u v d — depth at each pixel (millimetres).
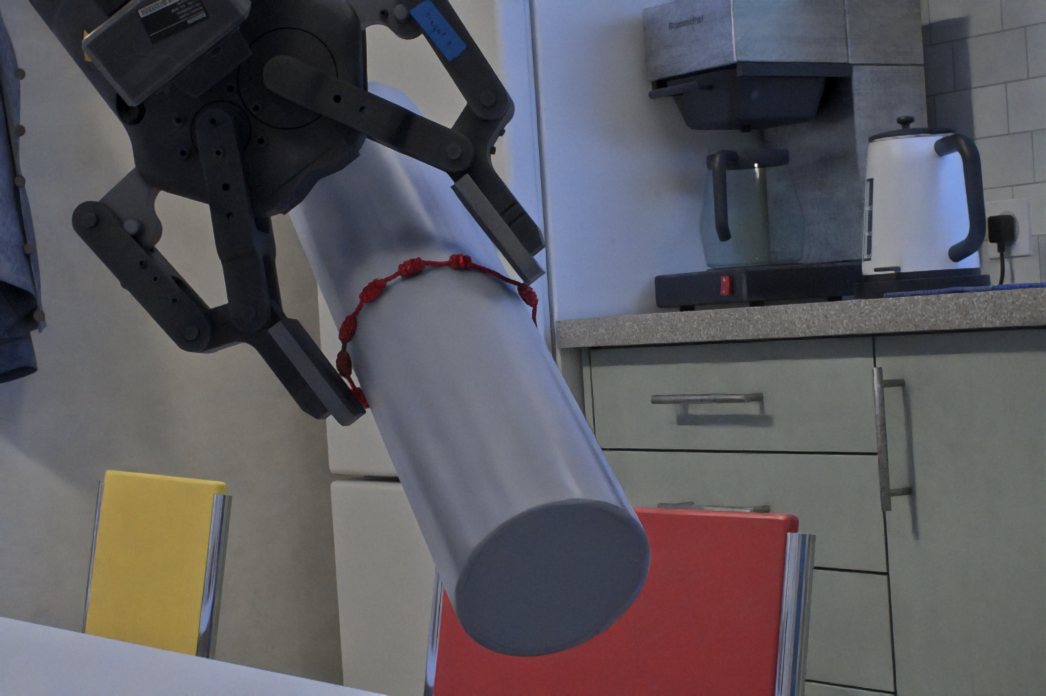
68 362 3741
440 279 704
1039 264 3284
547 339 3242
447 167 701
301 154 706
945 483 2643
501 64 3201
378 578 3582
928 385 2656
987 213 3356
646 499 3138
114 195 718
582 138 3269
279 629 3940
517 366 671
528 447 639
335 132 705
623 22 3314
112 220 710
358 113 699
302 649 3963
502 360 672
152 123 710
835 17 3227
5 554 3674
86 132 3769
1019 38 3289
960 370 2611
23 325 3590
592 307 3271
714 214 3165
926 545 2676
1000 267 3349
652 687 1274
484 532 622
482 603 635
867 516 2759
